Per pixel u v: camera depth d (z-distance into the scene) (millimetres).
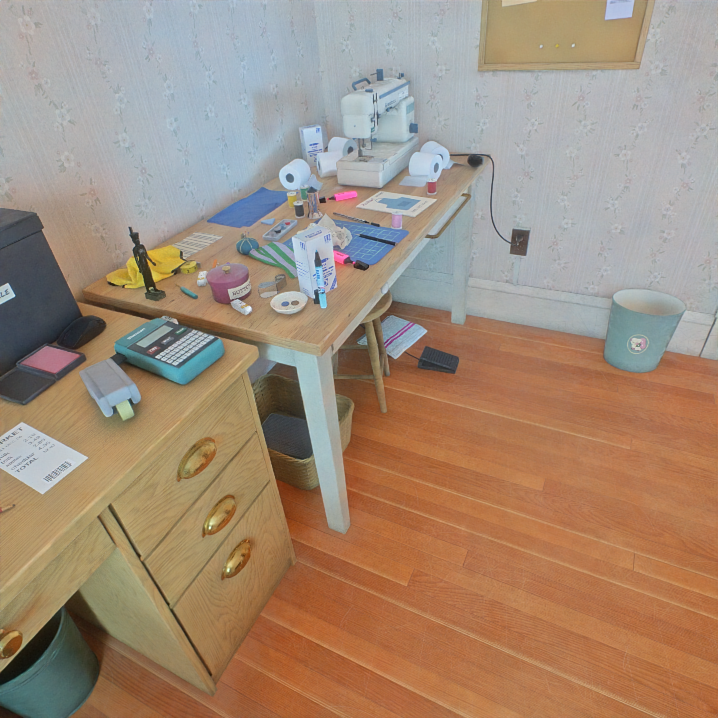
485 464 1677
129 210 1391
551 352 2129
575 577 1350
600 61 1635
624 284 2022
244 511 1130
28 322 998
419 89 1940
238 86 1664
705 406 1815
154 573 895
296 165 1741
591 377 1984
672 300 1906
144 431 822
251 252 1345
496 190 2032
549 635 1239
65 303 1061
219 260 1354
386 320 2372
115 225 1362
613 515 1490
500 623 1270
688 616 1250
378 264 1268
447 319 2387
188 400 876
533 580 1351
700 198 1741
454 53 1818
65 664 1104
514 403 1899
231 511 1030
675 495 1529
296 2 1835
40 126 1134
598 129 1757
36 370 957
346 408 1762
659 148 1711
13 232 935
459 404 1917
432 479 1644
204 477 965
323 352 1026
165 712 1166
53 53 1125
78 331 1031
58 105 1160
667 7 1502
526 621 1269
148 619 1010
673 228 1830
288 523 1550
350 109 1587
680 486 1553
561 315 2197
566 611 1281
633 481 1581
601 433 1749
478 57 1776
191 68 1476
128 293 1241
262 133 1823
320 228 1117
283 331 1055
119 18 1246
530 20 1654
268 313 1117
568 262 2071
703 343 1998
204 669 1123
